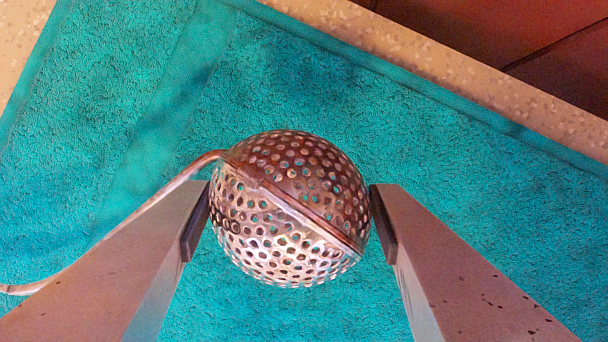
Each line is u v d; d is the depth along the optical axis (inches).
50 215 6.89
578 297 7.14
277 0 7.07
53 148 6.87
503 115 7.21
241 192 3.76
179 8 6.87
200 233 4.12
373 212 4.52
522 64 8.45
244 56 6.91
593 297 7.15
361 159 7.00
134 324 2.66
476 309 2.78
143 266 3.15
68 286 2.90
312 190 3.70
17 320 2.58
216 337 7.00
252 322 7.01
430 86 7.00
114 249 3.36
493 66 9.11
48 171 6.87
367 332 7.06
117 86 6.87
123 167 6.90
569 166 7.09
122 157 6.90
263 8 6.90
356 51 6.96
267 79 6.93
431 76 7.16
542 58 7.87
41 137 6.86
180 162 6.92
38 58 6.83
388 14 8.89
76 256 6.91
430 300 2.86
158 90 6.89
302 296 7.02
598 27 6.31
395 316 7.07
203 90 6.91
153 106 6.89
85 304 2.73
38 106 6.85
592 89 8.18
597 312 7.16
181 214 3.97
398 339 7.08
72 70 6.85
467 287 3.00
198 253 6.96
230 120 6.93
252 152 3.93
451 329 2.59
